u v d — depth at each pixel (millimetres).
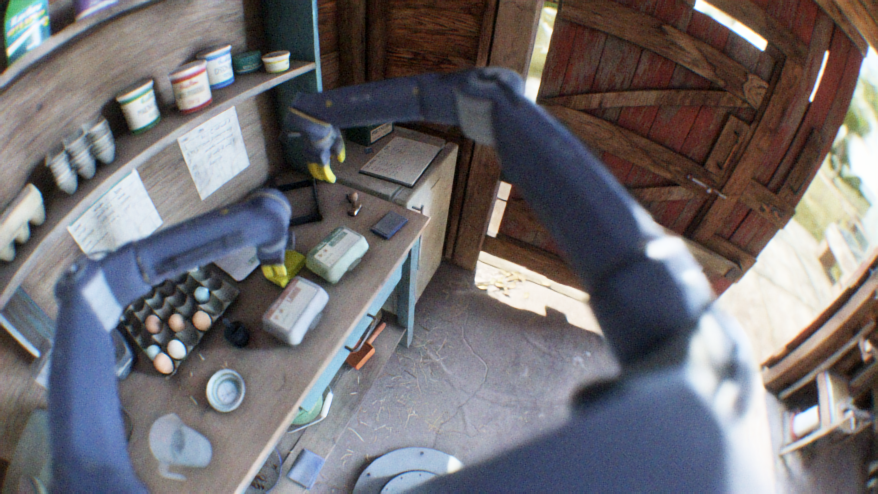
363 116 504
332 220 932
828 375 812
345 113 503
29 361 265
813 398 1106
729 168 953
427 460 1136
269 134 955
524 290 1862
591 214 275
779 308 1866
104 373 189
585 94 1112
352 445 1185
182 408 491
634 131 1118
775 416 1148
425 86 449
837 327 764
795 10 366
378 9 1099
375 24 1140
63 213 282
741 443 89
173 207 697
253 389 562
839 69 336
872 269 517
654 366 206
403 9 1128
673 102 937
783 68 552
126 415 429
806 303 1927
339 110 499
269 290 739
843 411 507
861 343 550
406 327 1387
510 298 1814
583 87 1109
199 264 413
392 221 930
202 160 739
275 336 619
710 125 915
